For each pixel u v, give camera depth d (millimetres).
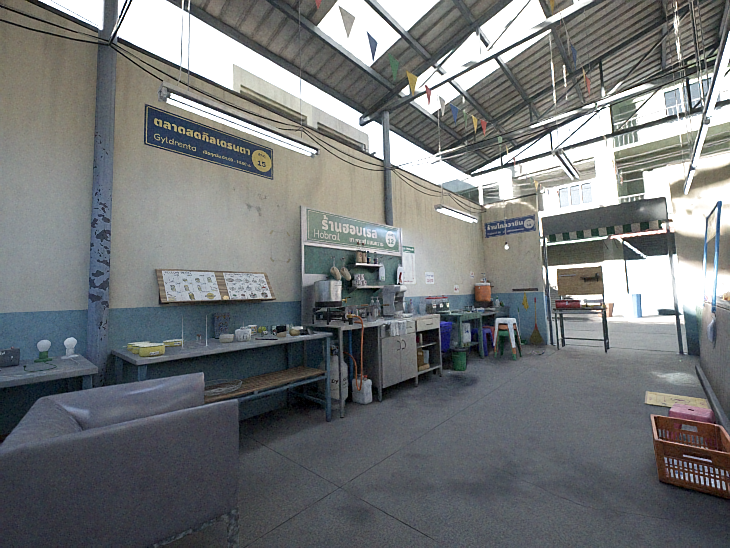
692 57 5371
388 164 4891
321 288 3345
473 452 2274
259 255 3297
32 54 2169
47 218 2160
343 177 4299
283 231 3534
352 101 5126
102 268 2263
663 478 1845
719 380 2850
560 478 1927
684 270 5323
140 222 2552
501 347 5726
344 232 4023
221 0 3400
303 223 3548
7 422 1960
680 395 3324
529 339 6885
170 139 2759
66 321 2190
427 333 4543
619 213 5915
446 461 2163
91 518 1013
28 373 1598
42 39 2212
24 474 936
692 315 5241
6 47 2082
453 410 3100
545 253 6783
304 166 3822
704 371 3734
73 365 1773
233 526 1279
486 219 7619
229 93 3193
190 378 1781
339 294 3400
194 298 2641
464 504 1718
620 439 2400
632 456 2153
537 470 2021
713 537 1440
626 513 1611
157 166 2672
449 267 6302
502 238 7350
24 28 2150
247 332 2549
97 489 1027
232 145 3171
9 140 2059
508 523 1567
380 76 4716
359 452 2325
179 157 2803
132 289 2479
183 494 1170
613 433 2502
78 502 998
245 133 3287
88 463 1021
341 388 3006
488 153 7620
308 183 3847
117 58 2524
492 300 7451
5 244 2011
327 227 3819
